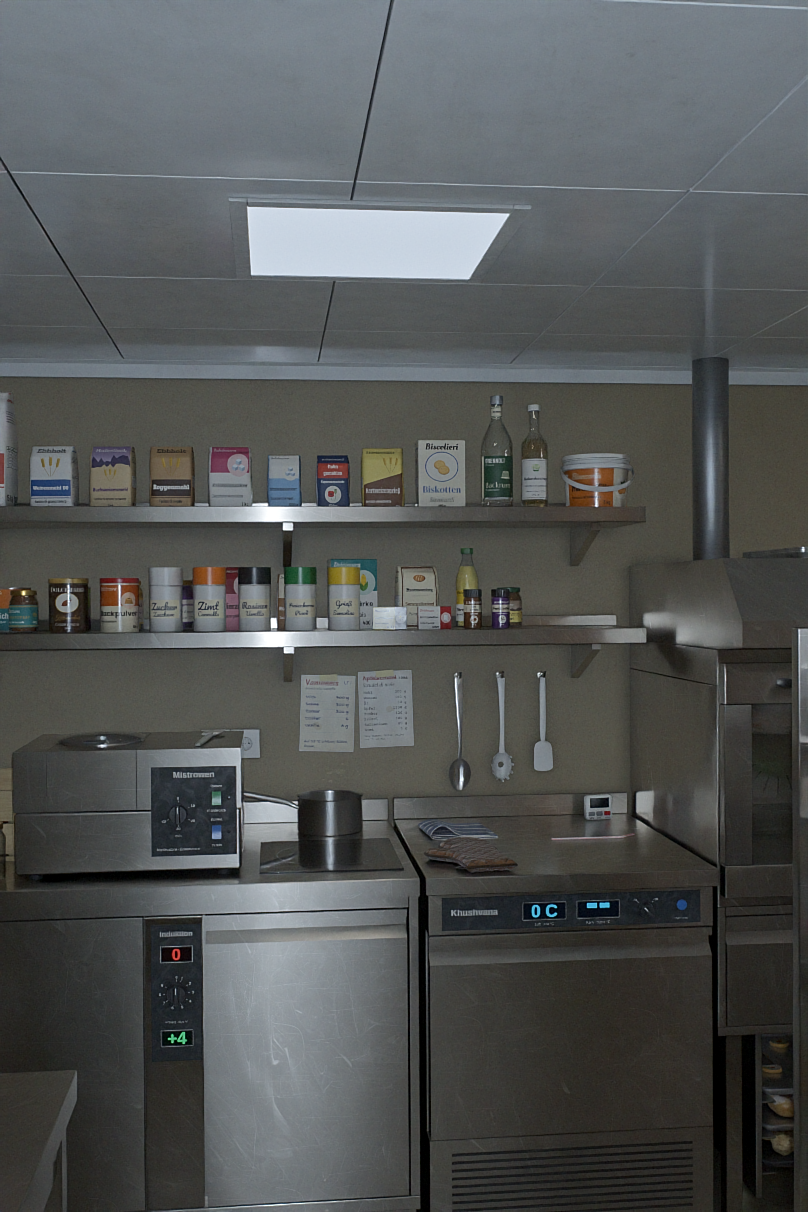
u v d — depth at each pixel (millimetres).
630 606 3563
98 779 2764
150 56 1491
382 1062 2781
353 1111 2775
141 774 2774
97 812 2769
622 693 3580
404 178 1934
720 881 2876
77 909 2712
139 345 3207
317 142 1778
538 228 2204
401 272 2480
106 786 2766
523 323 2978
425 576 3404
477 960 2808
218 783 2792
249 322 2946
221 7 1368
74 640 3123
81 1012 2711
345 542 3493
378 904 2781
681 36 1447
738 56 1502
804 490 3632
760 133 1755
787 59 1512
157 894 2706
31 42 1451
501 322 2965
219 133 1741
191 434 3445
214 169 1887
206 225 2172
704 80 1572
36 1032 2701
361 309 2820
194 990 2736
